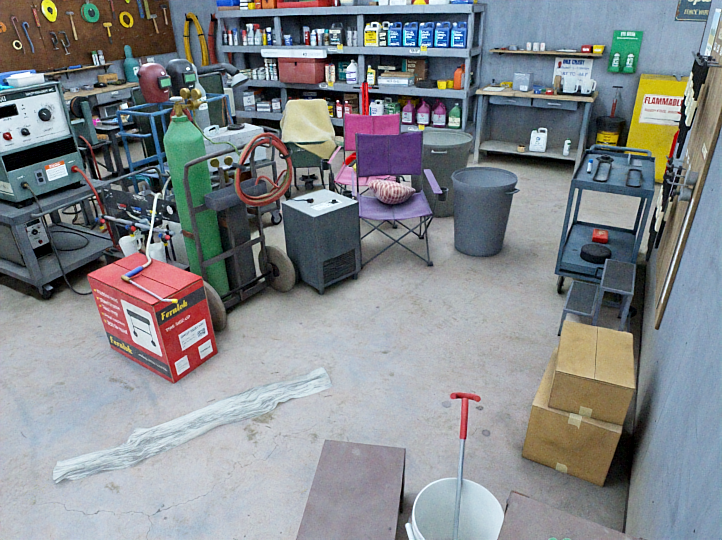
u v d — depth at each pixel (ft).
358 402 8.609
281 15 21.573
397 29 19.556
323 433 8.006
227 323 10.831
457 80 19.425
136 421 8.313
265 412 8.439
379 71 21.697
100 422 8.301
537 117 20.265
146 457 7.635
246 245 10.912
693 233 6.563
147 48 25.925
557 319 10.629
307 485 7.139
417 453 7.599
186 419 8.268
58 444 7.879
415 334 10.304
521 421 8.106
